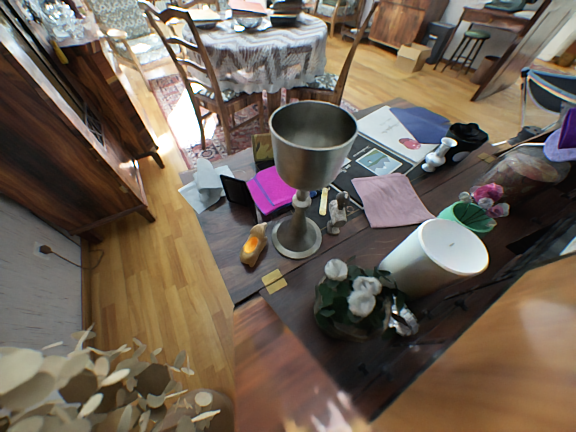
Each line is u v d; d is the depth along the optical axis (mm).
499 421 115
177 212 1541
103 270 1277
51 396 778
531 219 499
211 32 1538
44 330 864
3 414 632
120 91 1316
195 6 4661
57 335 907
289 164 264
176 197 1628
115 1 2438
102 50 1181
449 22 3074
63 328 949
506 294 255
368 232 519
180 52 2725
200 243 1389
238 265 467
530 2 2320
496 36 2739
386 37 3475
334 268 267
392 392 223
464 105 2504
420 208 559
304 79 1631
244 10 1396
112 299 1176
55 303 968
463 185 616
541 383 120
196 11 1602
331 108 294
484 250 311
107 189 1145
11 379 160
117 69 1474
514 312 206
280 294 430
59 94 877
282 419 104
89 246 1373
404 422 165
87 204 1148
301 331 390
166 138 2090
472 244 321
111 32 2234
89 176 1051
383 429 173
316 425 93
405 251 356
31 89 746
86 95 1215
